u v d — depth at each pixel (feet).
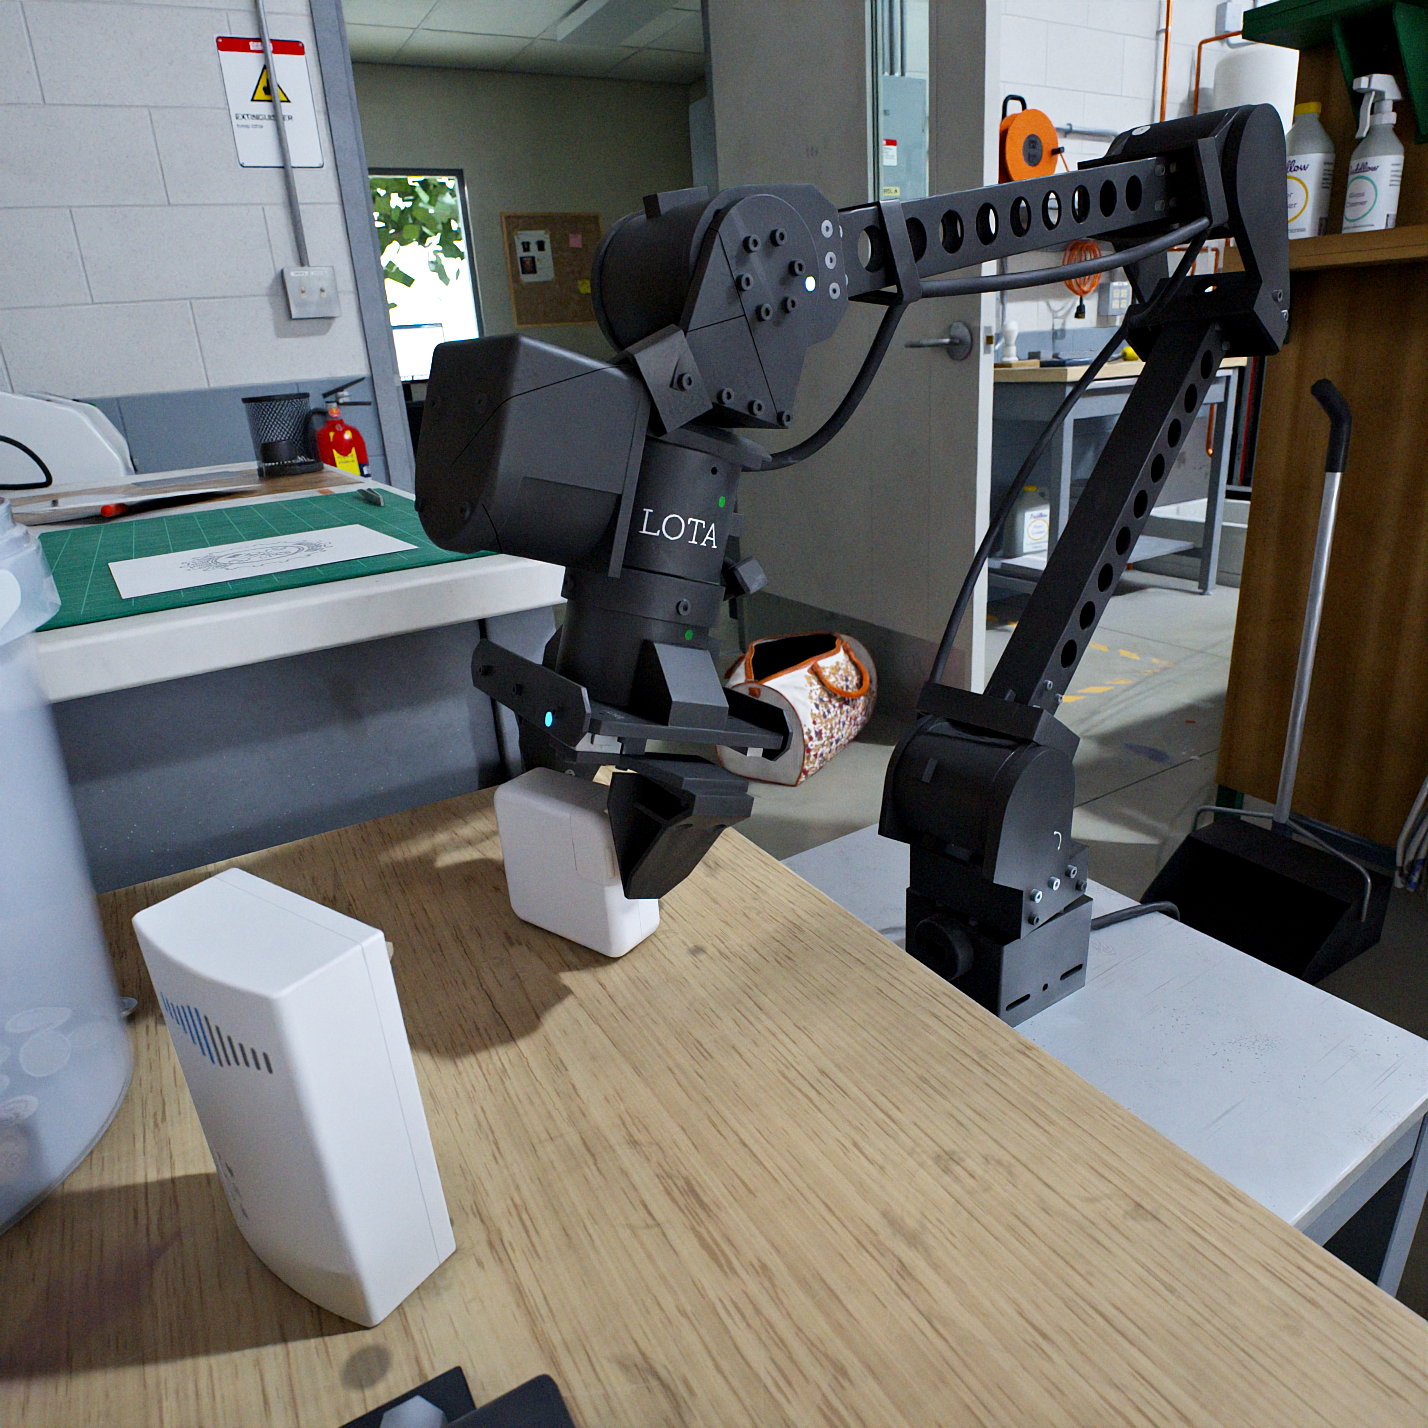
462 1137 0.995
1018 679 1.863
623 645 1.159
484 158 17.650
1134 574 13.541
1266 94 11.097
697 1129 0.986
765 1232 0.863
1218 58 12.090
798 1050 1.088
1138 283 2.045
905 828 1.946
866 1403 0.712
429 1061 1.109
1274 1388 0.697
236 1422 0.724
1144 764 7.668
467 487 1.001
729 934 1.316
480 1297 0.818
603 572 1.083
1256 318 1.879
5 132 6.462
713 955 1.272
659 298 1.115
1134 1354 0.732
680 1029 1.136
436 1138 0.995
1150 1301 0.772
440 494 1.048
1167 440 1.943
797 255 1.119
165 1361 0.774
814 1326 0.774
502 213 18.030
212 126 7.063
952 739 1.838
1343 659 5.232
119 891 1.534
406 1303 0.816
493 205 17.963
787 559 9.708
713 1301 0.801
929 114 6.798
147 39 6.715
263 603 1.660
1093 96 11.224
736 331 1.088
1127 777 7.468
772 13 7.942
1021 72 10.612
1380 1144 1.607
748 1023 1.138
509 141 17.784
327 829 1.892
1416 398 4.619
